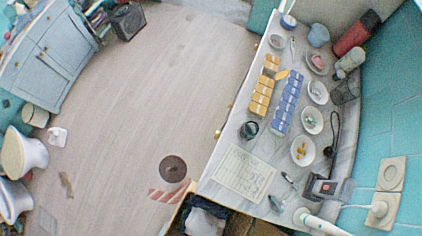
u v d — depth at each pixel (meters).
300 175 0.416
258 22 1.427
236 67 1.455
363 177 0.305
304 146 0.425
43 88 0.980
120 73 1.409
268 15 1.294
